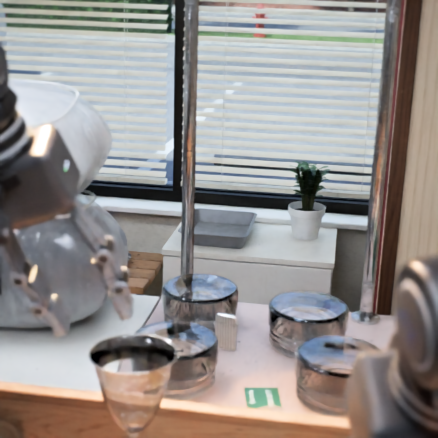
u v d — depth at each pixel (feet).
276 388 4.175
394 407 1.572
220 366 4.398
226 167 9.815
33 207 2.206
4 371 4.268
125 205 10.077
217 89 9.461
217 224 9.638
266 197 10.114
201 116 9.587
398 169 6.058
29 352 4.486
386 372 1.618
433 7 5.706
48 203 2.199
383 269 6.303
